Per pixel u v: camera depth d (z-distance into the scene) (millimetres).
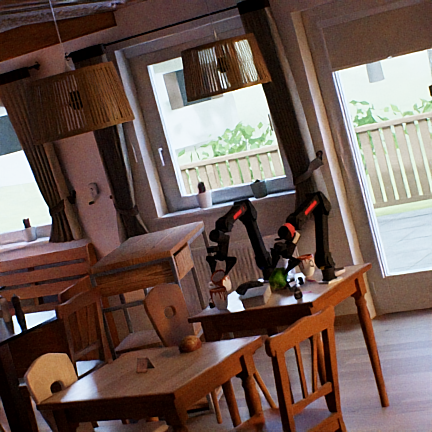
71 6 7277
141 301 6761
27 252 9428
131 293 9005
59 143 9015
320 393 4611
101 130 8657
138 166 8702
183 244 7019
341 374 6926
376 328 7812
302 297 5610
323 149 7928
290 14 7815
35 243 9312
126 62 8678
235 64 5612
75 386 4965
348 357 7266
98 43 8626
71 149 8971
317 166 7915
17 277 9459
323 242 5778
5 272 9597
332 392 4676
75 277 9242
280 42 7798
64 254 9182
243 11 7813
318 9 7857
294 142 7910
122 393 4640
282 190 8314
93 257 9044
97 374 5089
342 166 8041
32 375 5095
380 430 5738
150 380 4739
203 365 4764
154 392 4529
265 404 6715
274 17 7878
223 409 6834
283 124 7914
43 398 5101
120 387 4748
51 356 5235
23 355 9058
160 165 8772
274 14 7873
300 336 4468
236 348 4914
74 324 8733
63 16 7739
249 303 5680
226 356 4822
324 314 4595
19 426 6954
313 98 7890
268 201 8190
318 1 7694
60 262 9282
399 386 6381
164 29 8322
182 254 6925
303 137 7868
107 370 5118
